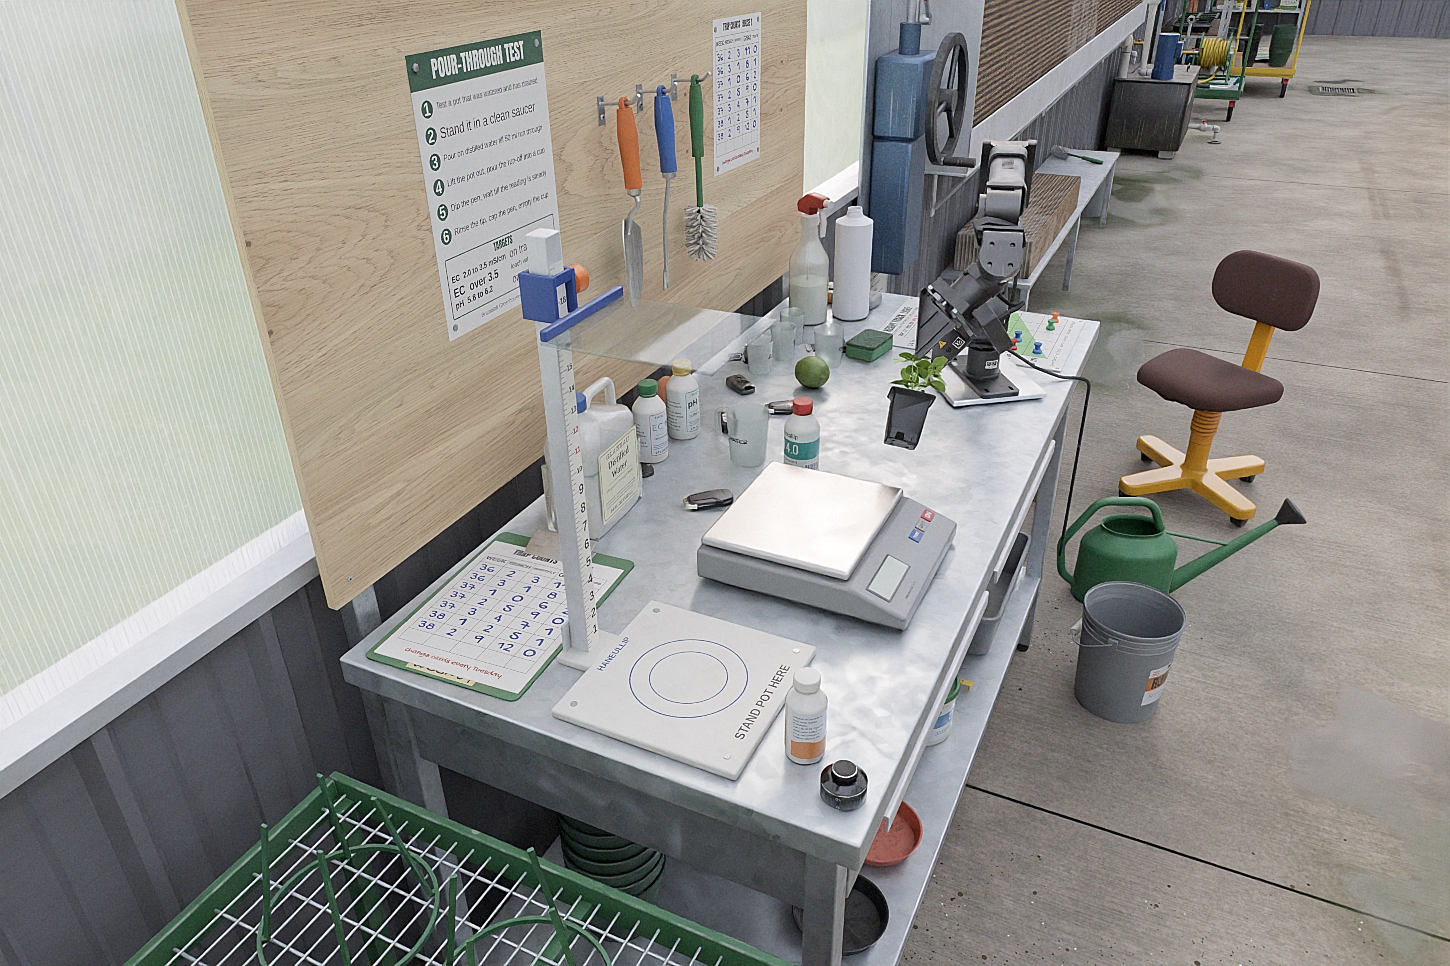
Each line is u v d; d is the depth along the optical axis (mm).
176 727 1221
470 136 1341
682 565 1475
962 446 1773
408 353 1319
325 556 1259
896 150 2953
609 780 1227
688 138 1870
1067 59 4592
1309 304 2972
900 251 3086
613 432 1509
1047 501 2455
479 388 1466
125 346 1098
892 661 1280
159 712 1191
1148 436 3530
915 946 1940
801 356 2136
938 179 3838
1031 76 4090
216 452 1230
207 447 1217
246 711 1314
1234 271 3151
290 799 1419
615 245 1718
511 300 1491
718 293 2117
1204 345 4451
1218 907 1999
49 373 1031
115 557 1138
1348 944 1923
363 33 1148
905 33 2857
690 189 1916
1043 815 2208
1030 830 2173
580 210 1604
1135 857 2107
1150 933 1953
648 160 1758
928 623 1345
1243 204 6405
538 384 1597
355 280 1212
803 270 2226
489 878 1935
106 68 1020
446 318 1371
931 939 1952
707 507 1607
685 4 1764
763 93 2117
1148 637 2514
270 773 1374
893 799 1147
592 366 1730
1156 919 1979
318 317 1173
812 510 1461
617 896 1107
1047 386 1980
